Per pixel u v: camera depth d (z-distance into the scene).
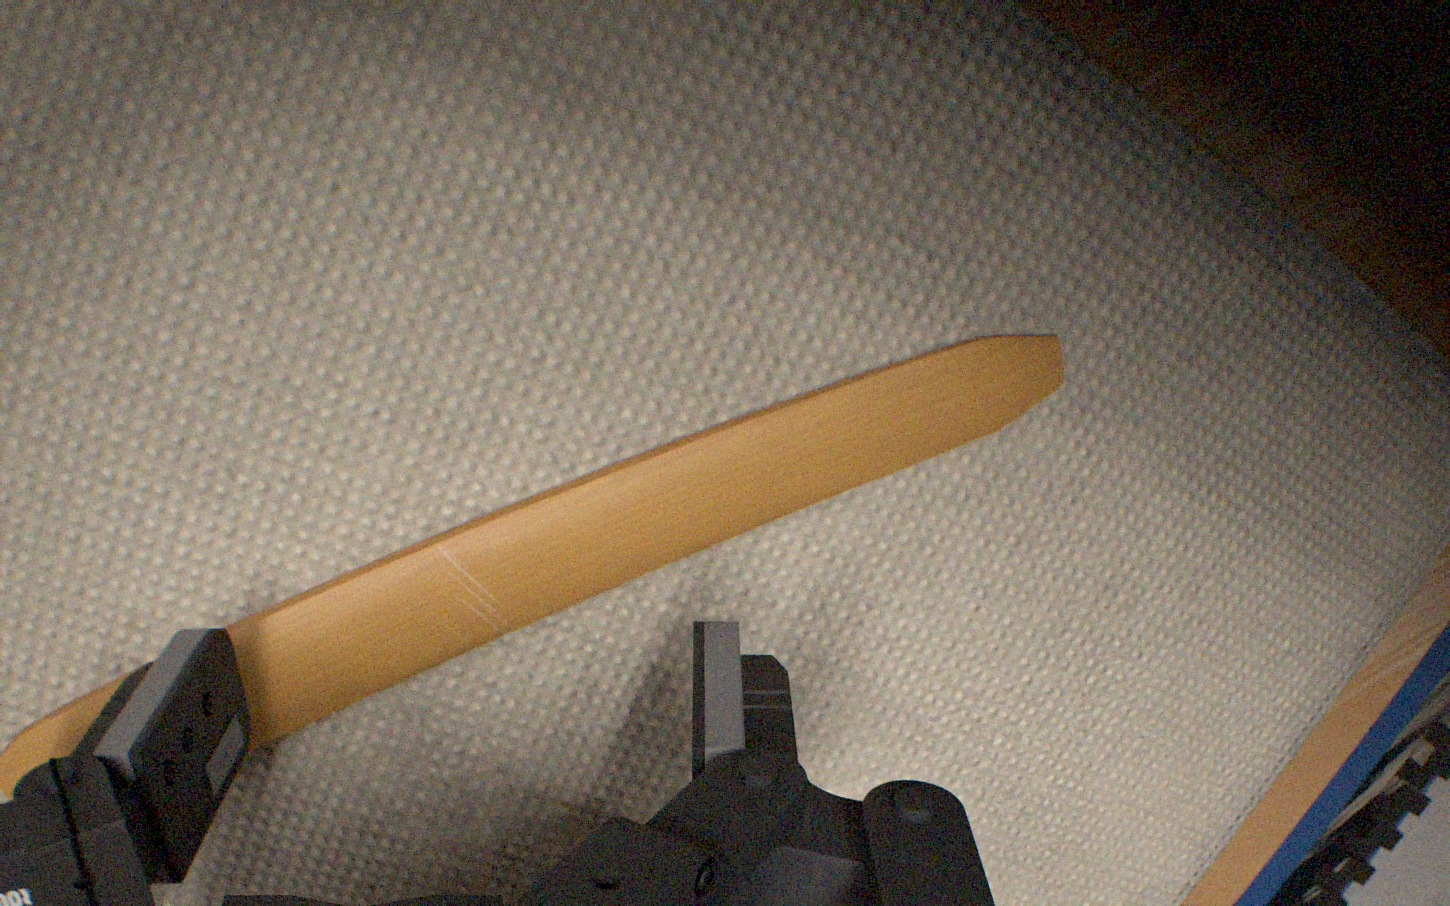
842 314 0.199
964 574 0.238
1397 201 0.208
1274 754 0.291
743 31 0.166
